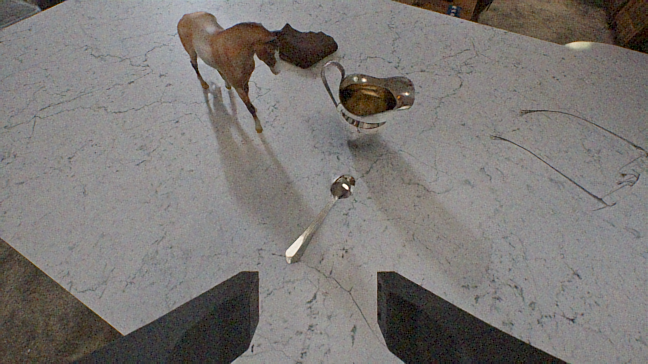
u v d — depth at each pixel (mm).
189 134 378
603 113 422
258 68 465
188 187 331
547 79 466
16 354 831
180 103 412
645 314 264
